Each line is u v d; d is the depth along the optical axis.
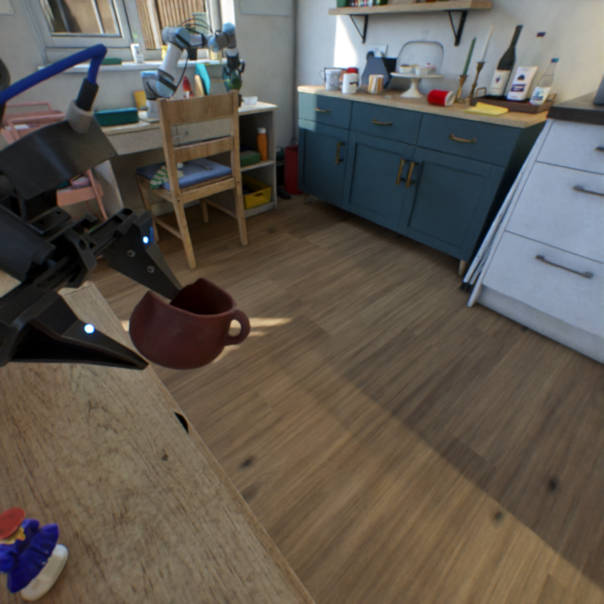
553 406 1.272
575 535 0.951
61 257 0.240
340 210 2.651
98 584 0.282
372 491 1.033
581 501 1.019
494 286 1.590
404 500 1.014
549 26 1.548
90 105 0.179
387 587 0.857
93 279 1.905
